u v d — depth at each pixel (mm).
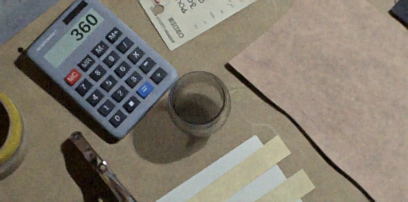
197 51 903
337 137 868
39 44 893
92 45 893
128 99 876
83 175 872
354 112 874
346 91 881
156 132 881
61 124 888
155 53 890
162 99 890
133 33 896
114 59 886
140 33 912
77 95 880
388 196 849
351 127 870
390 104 875
